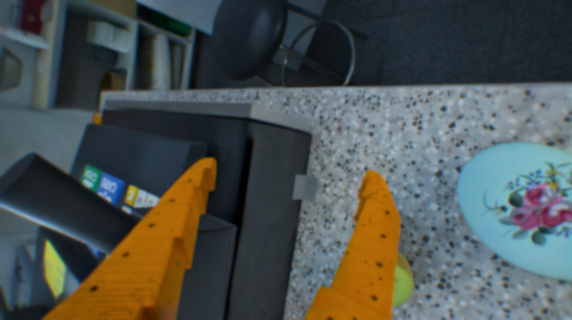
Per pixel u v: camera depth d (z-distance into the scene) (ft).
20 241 6.219
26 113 5.949
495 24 3.364
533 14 3.150
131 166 1.226
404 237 0.966
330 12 4.827
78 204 0.636
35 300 1.542
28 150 6.054
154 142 1.155
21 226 6.149
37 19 5.351
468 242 0.851
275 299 1.203
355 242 0.276
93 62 6.704
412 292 0.859
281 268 1.202
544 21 3.088
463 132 0.877
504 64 3.285
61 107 6.396
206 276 0.814
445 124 0.909
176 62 6.868
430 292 0.906
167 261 0.248
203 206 0.341
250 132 0.976
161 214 0.286
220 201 1.035
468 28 3.535
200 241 0.783
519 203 0.644
